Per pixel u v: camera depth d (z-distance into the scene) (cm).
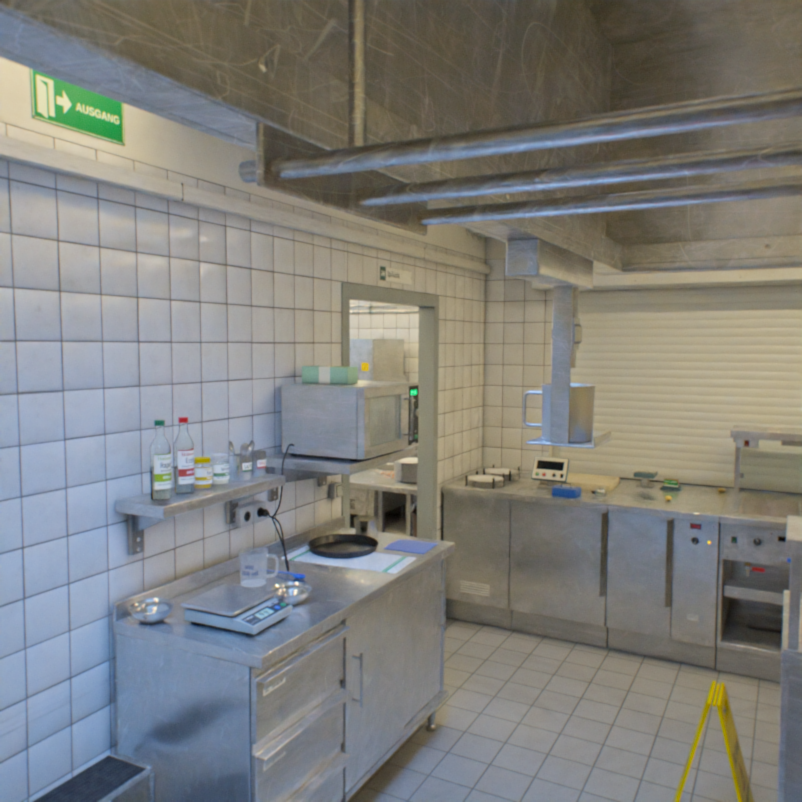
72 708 242.2
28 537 225.2
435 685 352.8
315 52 58.1
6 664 220.9
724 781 319.7
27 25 33.0
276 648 230.0
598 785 315.2
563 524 455.0
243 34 44.6
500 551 475.1
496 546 476.1
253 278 312.2
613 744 347.0
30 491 224.9
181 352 277.3
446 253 484.0
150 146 260.3
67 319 233.6
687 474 500.9
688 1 126.5
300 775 249.1
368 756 291.1
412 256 437.5
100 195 242.7
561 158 118.8
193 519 286.8
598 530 445.5
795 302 465.3
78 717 244.4
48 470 230.0
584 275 118.3
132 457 258.9
